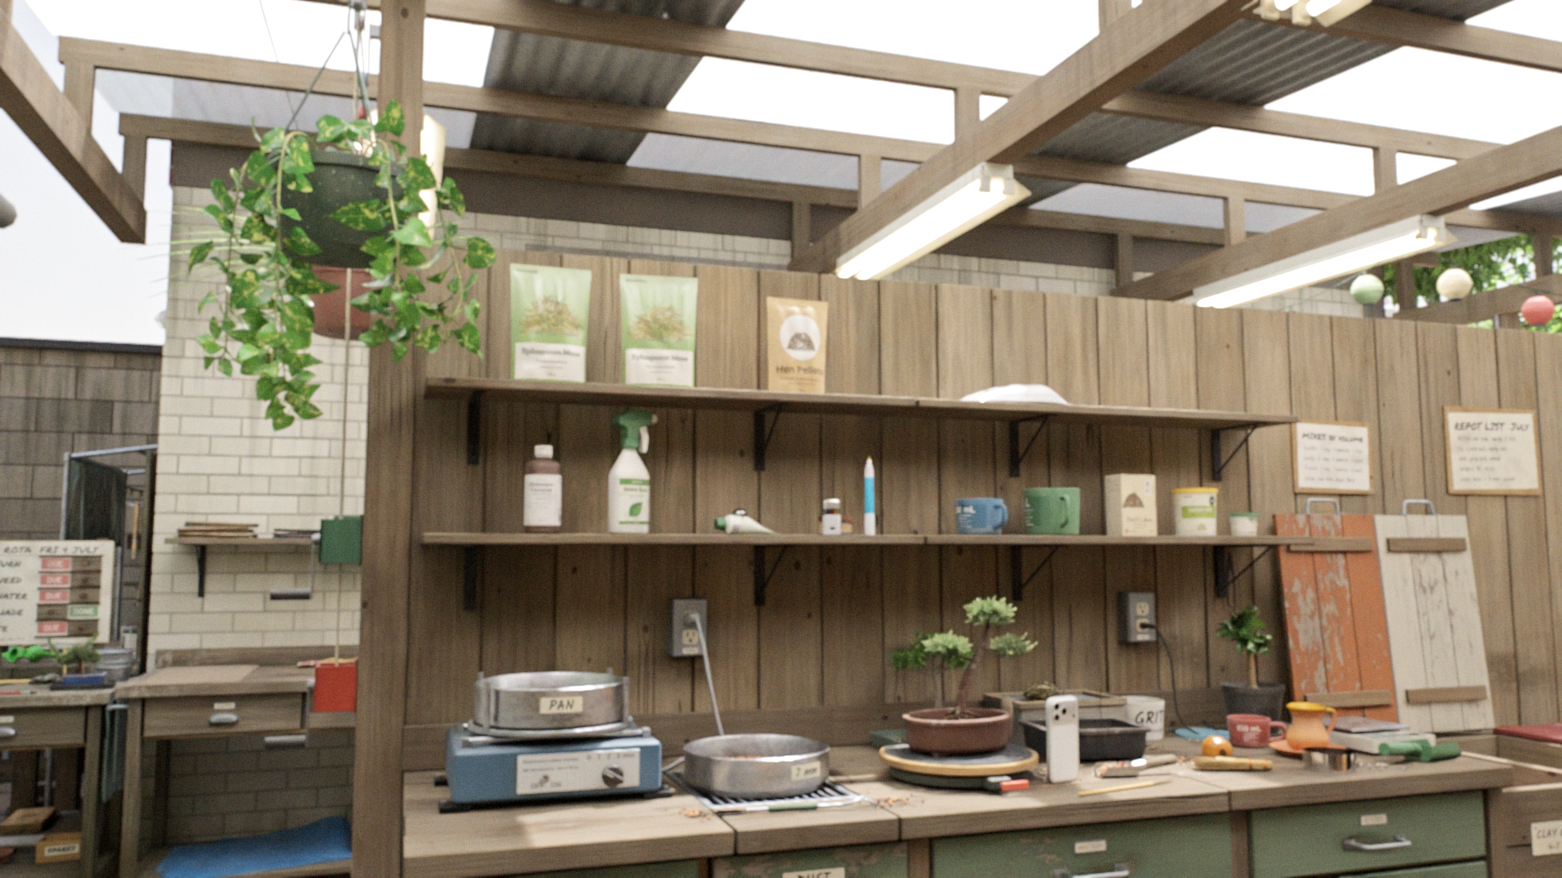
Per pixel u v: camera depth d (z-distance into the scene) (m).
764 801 1.932
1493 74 3.735
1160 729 2.536
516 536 2.105
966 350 2.689
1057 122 3.152
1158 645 2.784
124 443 6.984
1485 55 3.310
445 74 3.919
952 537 2.385
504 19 3.217
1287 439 2.961
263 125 4.537
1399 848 2.136
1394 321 3.112
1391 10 3.200
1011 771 1.993
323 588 4.491
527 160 4.822
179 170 4.466
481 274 2.351
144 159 4.357
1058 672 2.687
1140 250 5.861
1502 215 5.474
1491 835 2.219
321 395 4.556
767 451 2.511
